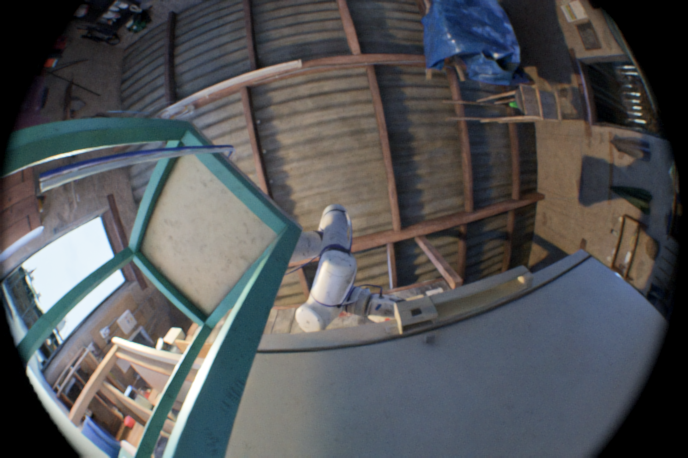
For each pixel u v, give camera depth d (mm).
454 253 3089
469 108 2403
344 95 2184
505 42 963
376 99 2102
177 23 1398
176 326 2504
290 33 1851
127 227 1961
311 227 2666
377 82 2199
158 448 478
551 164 2383
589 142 1385
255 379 418
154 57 1545
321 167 2461
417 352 428
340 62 1849
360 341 500
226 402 112
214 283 527
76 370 518
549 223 2714
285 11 1692
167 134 310
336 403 345
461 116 2256
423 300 522
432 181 2656
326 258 597
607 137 994
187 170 423
